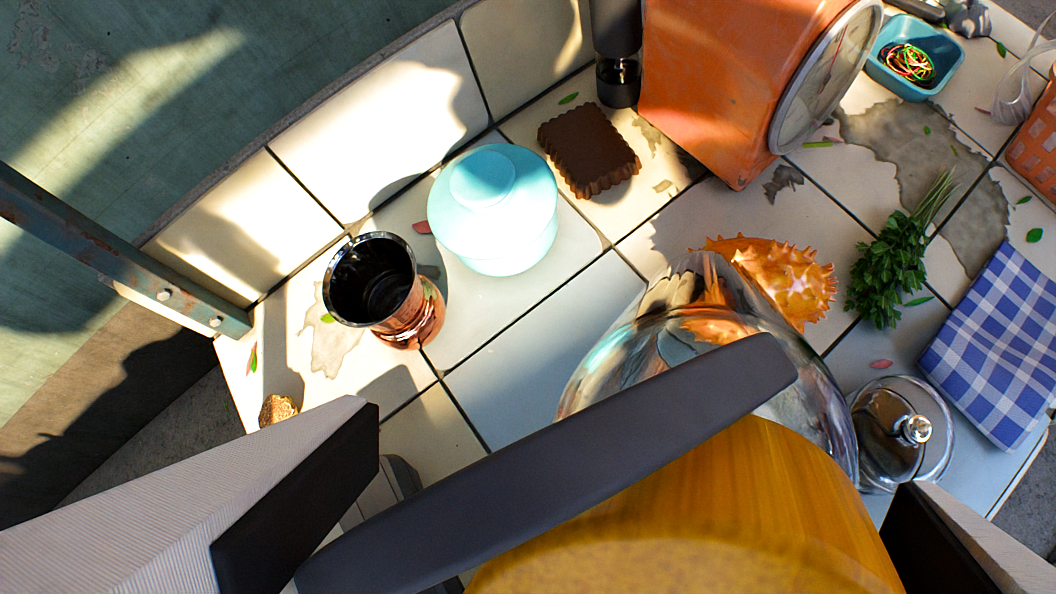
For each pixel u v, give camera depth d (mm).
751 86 353
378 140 464
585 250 468
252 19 811
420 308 410
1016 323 354
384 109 442
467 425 419
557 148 500
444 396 433
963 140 449
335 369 460
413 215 517
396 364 452
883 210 434
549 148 510
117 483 1295
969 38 505
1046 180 394
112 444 1309
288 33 878
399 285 465
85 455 1253
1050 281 363
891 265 396
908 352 378
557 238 478
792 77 334
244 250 450
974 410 331
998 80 473
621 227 472
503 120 559
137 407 1287
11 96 596
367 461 64
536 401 418
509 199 412
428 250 497
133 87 745
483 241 408
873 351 385
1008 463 322
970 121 457
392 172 506
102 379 1128
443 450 413
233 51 831
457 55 448
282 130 395
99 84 697
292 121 395
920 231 397
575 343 434
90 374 1088
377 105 434
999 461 325
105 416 1217
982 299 372
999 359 327
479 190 400
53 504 1278
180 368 1309
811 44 318
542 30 487
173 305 401
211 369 1403
